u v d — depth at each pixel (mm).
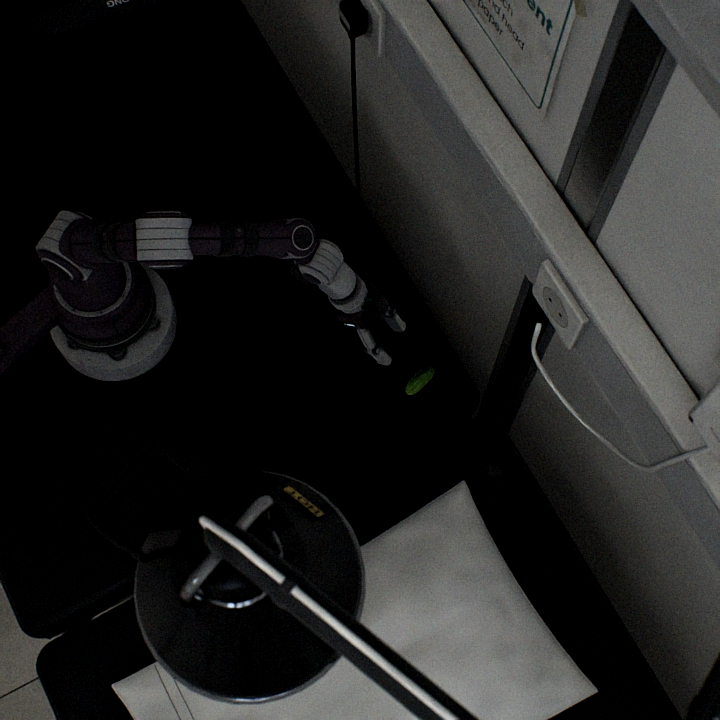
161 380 1519
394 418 1500
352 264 1579
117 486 893
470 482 1455
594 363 1223
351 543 886
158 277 1521
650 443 1181
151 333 1492
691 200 968
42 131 1656
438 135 1347
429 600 1312
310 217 1606
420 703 636
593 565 1792
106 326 1413
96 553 1435
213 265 1580
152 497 1461
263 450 1483
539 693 1302
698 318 1059
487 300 1650
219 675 833
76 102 1673
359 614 887
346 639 648
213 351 1534
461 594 1321
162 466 1476
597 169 1099
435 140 1526
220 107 1671
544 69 1097
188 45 1708
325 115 2032
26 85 1683
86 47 1708
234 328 1547
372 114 1749
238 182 1626
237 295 1564
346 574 863
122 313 1404
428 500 1447
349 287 1276
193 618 801
